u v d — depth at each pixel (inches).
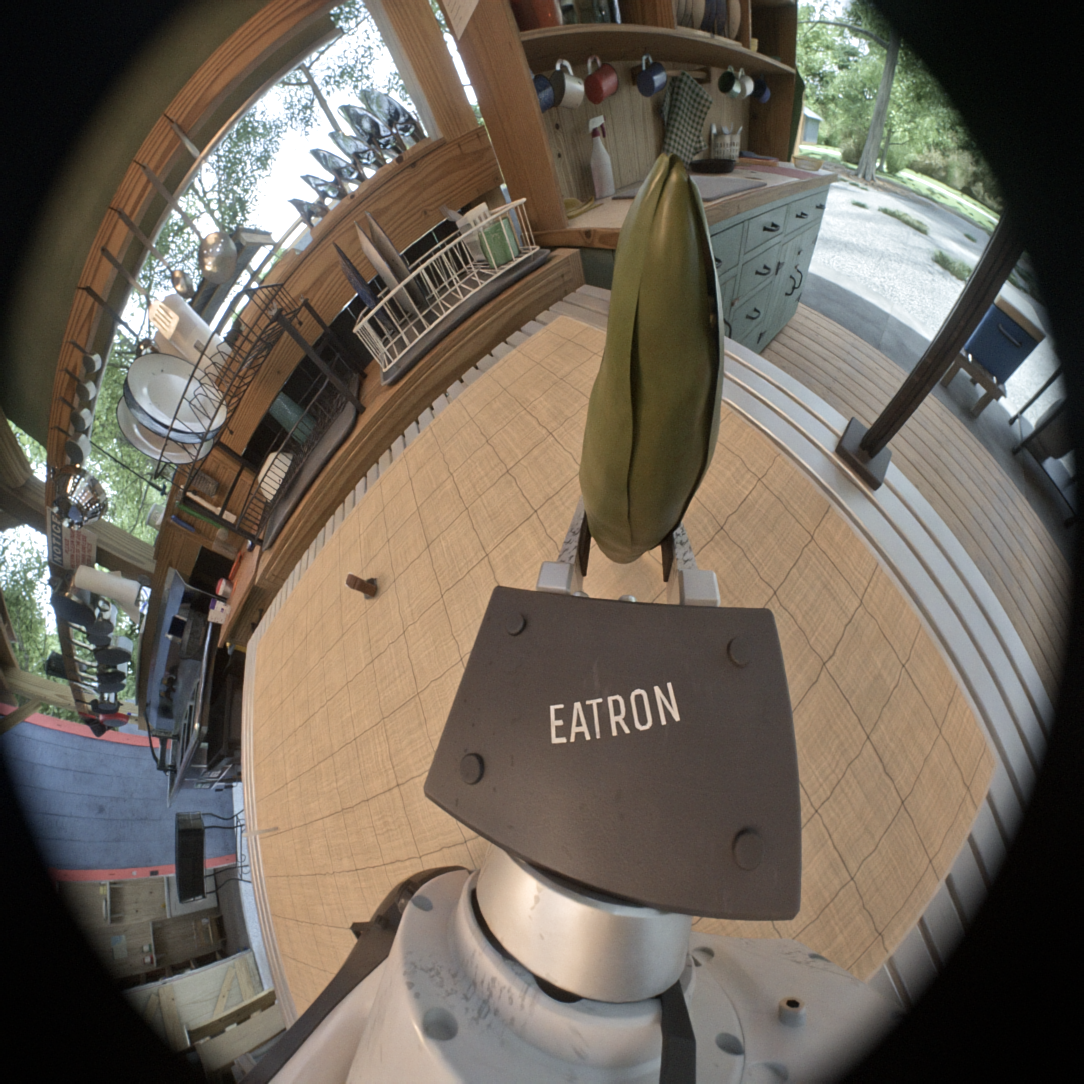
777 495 6.63
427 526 12.77
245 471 24.25
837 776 2.86
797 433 6.92
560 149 20.24
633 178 25.49
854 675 3.57
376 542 14.27
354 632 12.14
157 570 19.41
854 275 35.11
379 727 9.25
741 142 21.71
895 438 21.12
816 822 2.68
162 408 8.64
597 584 8.33
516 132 14.72
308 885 6.49
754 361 8.90
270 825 8.87
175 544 20.82
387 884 6.01
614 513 2.11
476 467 13.04
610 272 20.86
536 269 18.03
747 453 7.61
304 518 19.08
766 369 8.47
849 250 38.88
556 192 17.90
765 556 6.23
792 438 6.97
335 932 5.04
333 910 5.66
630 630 2.22
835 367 32.42
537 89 11.35
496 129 15.69
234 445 22.45
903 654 2.70
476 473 12.84
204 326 13.97
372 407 18.96
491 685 2.32
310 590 16.06
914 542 3.25
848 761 2.82
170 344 11.84
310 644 13.61
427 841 6.54
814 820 2.74
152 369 7.63
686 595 2.54
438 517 12.69
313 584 16.15
